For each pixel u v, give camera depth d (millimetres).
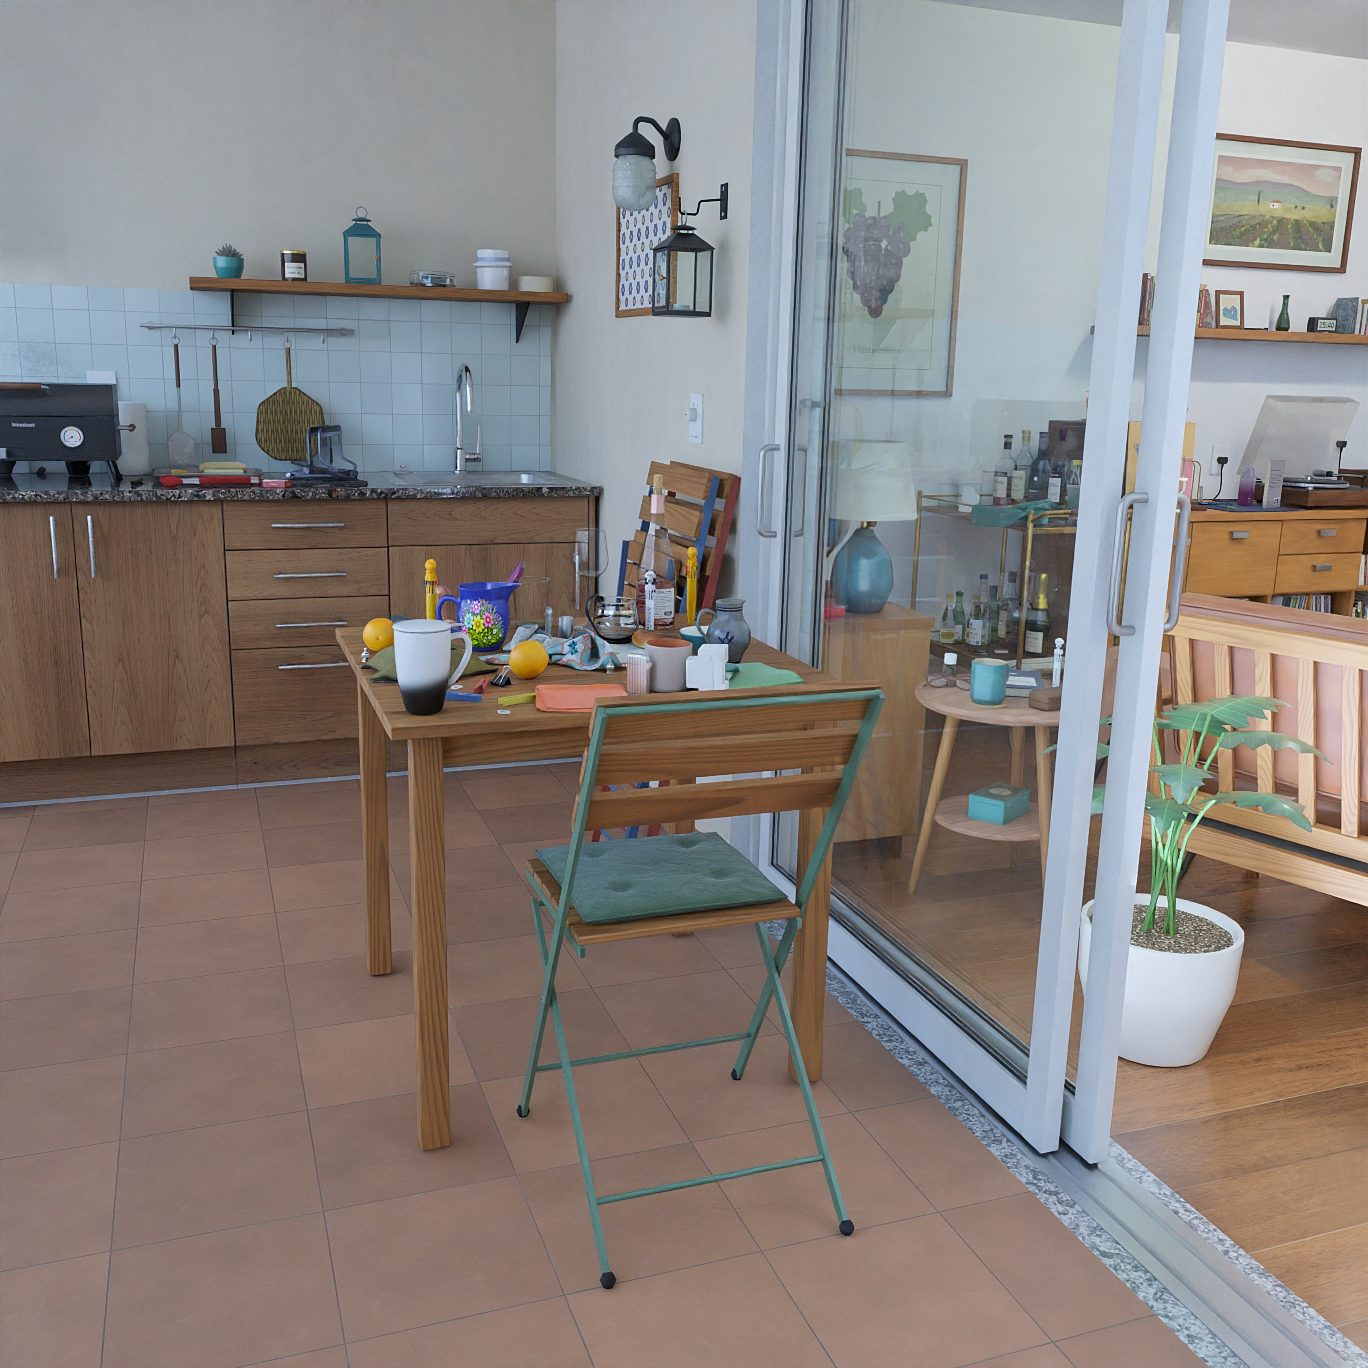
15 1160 2148
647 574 2615
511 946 2983
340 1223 2011
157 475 3894
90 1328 1782
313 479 4041
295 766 4077
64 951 2903
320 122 4158
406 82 4218
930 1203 2095
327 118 4162
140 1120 2269
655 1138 2253
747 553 3132
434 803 2068
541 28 4322
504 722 2042
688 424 3395
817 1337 1798
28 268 3970
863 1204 2088
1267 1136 2304
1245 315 5528
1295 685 2685
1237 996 2827
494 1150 2207
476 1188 2105
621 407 3912
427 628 2009
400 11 4167
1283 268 5514
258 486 3837
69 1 3858
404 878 3360
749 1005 2733
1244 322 5534
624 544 3423
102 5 3889
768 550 3127
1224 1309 1869
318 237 4229
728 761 1857
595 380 4145
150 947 2933
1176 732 2970
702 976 2859
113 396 3739
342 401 4355
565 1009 2697
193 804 3877
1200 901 3338
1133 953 2456
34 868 3366
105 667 3764
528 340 4521
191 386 4189
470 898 3245
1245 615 2723
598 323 4081
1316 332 5485
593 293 4113
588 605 2571
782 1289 1890
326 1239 1974
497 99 4324
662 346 3547
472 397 4239
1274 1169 2208
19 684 3696
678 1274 1916
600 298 4047
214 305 4160
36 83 3875
